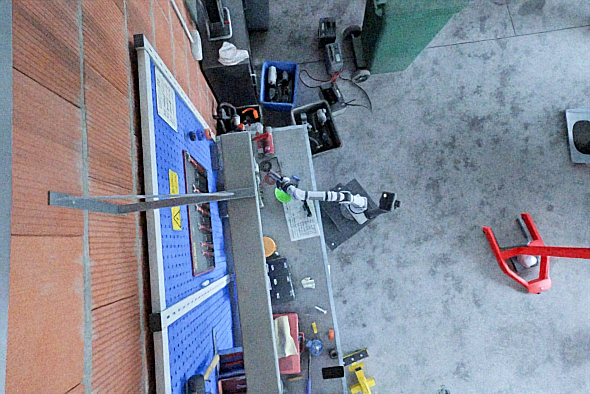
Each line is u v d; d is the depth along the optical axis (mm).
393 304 2862
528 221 2922
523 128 3154
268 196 2133
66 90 736
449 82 3240
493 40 3322
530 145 3123
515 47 3307
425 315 2845
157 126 1160
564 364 2779
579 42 3315
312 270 2050
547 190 3045
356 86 3231
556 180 3062
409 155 3104
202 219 1603
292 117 2923
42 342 580
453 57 3289
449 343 2805
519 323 2835
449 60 3283
